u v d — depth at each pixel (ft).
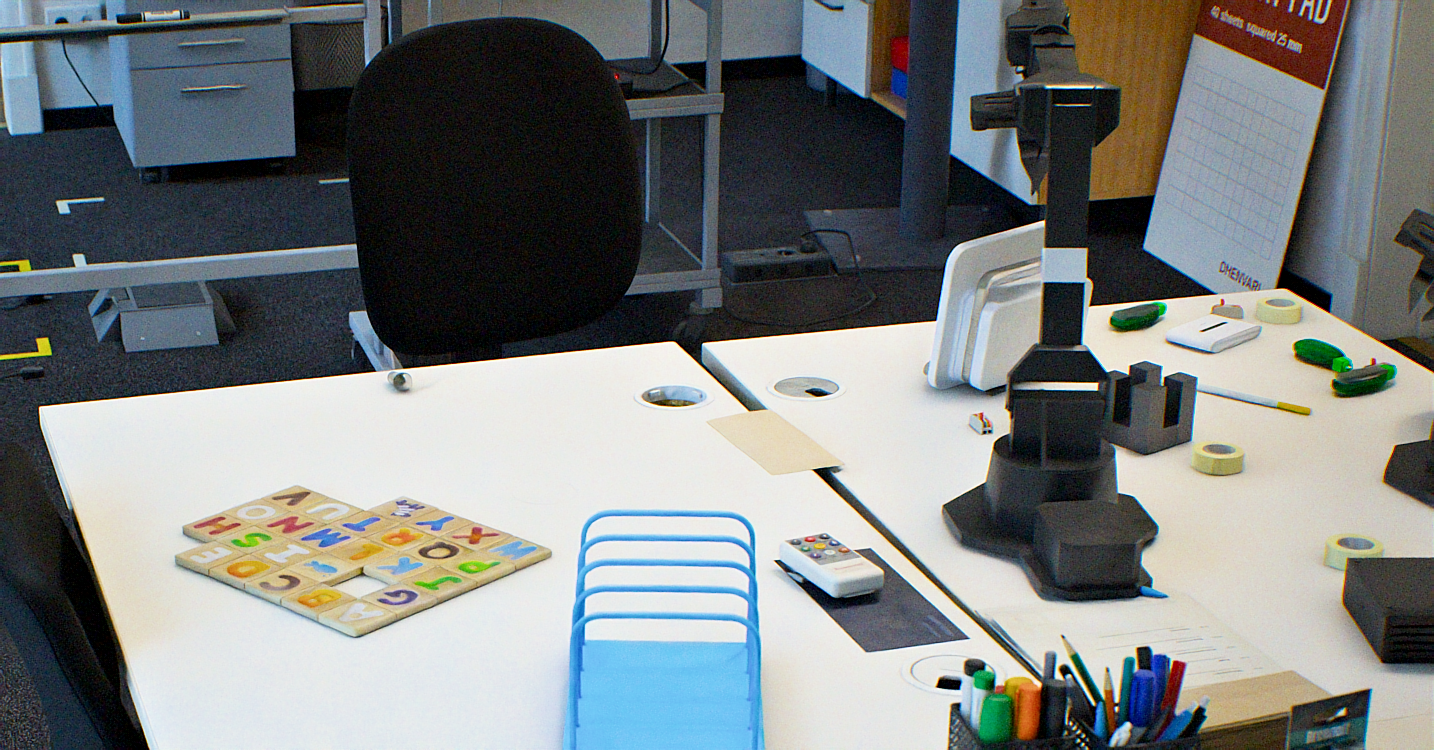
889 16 23.098
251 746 7.815
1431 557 8.523
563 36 12.569
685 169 22.921
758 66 25.881
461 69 12.388
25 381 18.327
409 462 9.899
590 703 7.874
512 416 10.321
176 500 9.618
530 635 8.468
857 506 9.529
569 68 12.574
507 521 9.344
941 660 8.204
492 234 12.549
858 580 8.582
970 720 7.095
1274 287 18.576
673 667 8.082
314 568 8.943
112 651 9.810
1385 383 10.453
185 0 22.235
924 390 10.534
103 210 22.263
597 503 9.474
